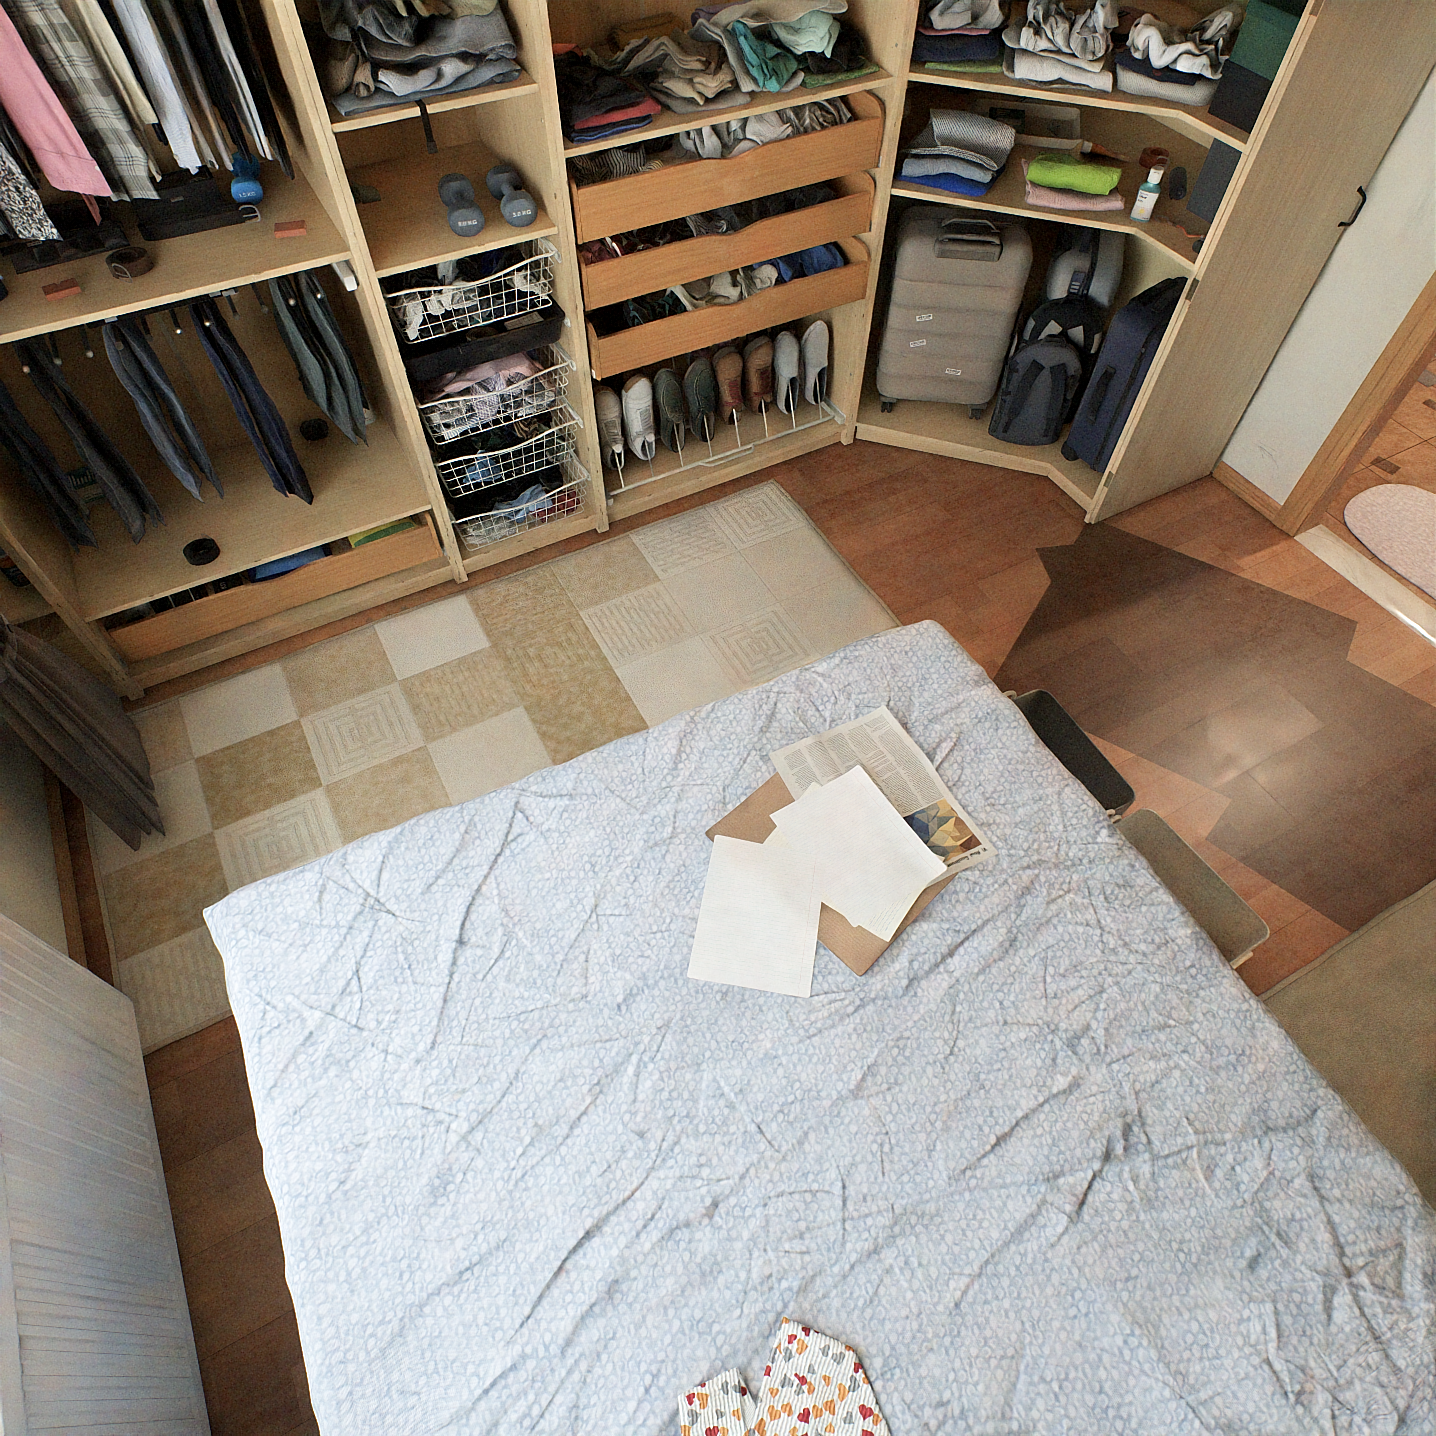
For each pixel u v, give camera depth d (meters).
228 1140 2.054
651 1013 1.586
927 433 3.396
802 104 2.574
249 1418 1.768
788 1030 1.569
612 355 2.683
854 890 1.711
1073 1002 1.606
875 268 2.946
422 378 2.501
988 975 1.628
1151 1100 1.514
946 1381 1.291
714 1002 1.590
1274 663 2.890
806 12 2.377
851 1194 1.424
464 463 2.830
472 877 1.728
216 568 2.615
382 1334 1.311
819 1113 1.487
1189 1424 1.246
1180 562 3.145
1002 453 3.336
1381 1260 1.365
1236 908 2.149
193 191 2.213
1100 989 1.618
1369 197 2.617
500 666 2.841
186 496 2.788
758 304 2.805
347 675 2.814
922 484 3.364
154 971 2.270
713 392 3.119
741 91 2.376
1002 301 3.043
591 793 1.833
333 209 2.152
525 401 2.765
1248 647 2.927
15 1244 1.369
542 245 2.523
